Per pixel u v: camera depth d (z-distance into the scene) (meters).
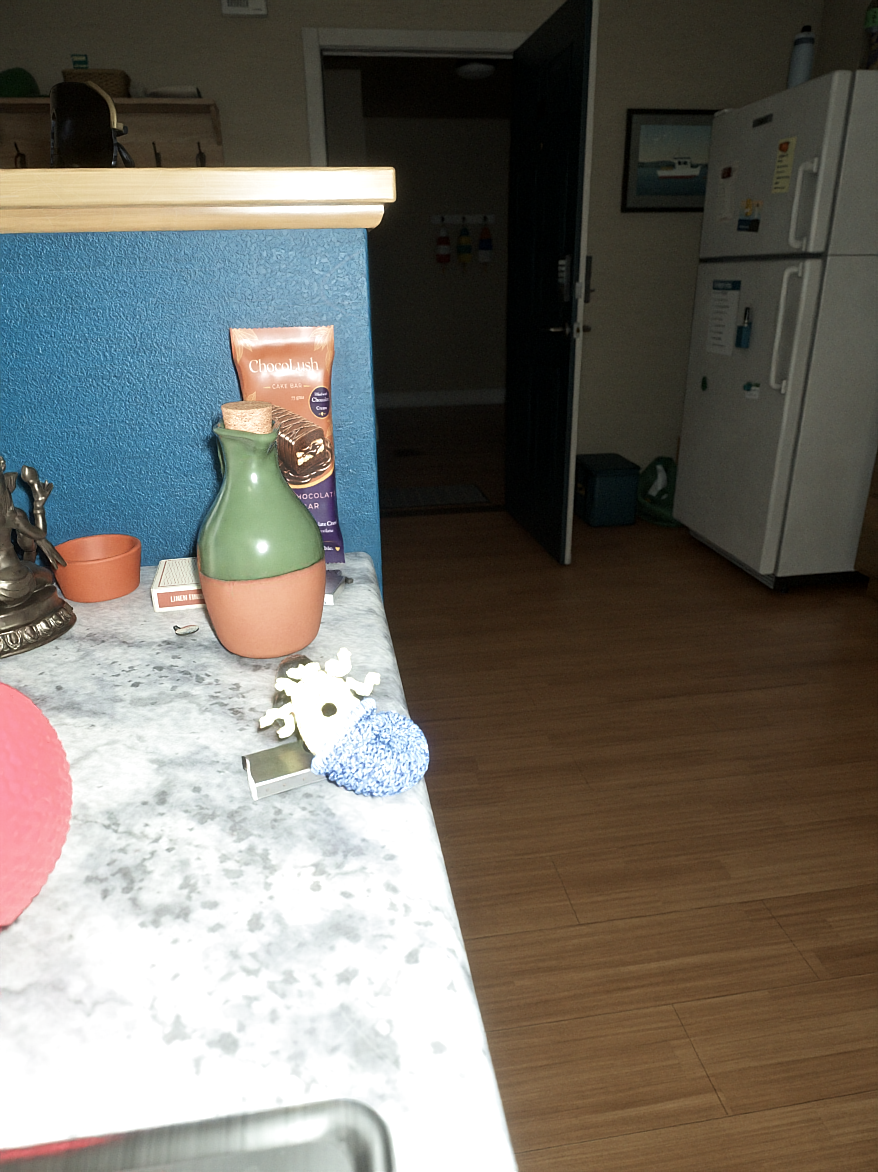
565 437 3.049
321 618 0.562
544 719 2.134
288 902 0.306
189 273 0.594
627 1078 1.174
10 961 0.281
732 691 2.256
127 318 0.600
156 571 0.607
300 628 0.495
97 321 0.597
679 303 3.776
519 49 3.184
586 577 3.127
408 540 3.608
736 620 2.715
